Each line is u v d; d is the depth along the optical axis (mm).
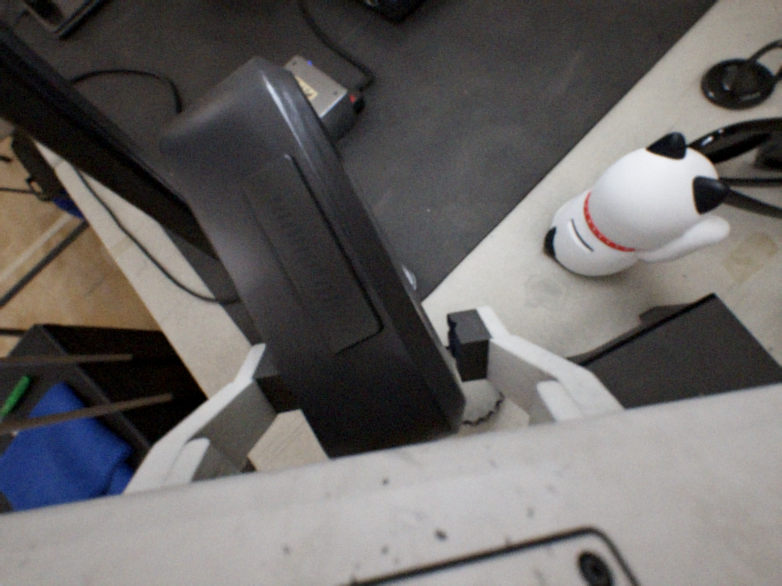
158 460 59
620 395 182
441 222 280
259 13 394
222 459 65
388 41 345
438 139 302
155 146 367
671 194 153
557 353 240
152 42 417
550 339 244
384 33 349
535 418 64
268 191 70
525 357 69
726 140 218
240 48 384
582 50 299
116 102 399
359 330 70
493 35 322
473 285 265
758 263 232
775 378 171
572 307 247
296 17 380
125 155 88
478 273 266
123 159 87
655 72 284
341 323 70
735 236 239
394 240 283
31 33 474
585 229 208
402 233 284
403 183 297
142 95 394
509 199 274
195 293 308
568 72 296
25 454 549
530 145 283
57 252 811
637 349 186
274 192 69
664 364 182
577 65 296
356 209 75
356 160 313
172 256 328
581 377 61
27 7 469
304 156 71
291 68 303
